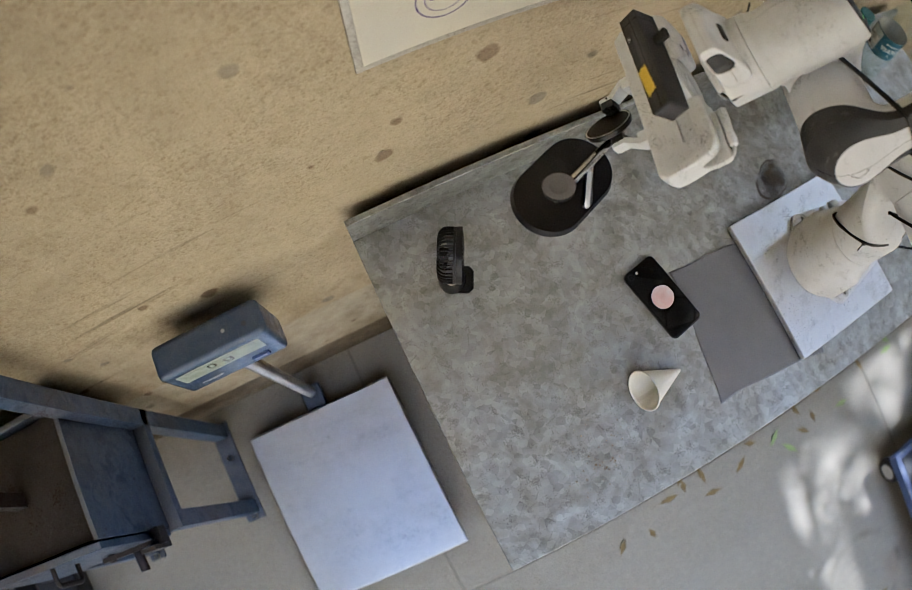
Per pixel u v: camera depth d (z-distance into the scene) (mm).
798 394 987
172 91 561
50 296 760
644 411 980
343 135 805
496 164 1030
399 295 1026
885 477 1720
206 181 739
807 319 1004
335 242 1111
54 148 527
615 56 935
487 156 1079
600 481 951
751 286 1036
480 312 1020
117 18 437
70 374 1023
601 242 1053
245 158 739
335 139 804
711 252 1050
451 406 980
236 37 542
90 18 418
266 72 614
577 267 1041
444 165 1034
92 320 893
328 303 1393
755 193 1084
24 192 552
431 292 1028
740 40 541
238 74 593
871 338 1013
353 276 1313
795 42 510
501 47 780
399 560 1617
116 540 944
